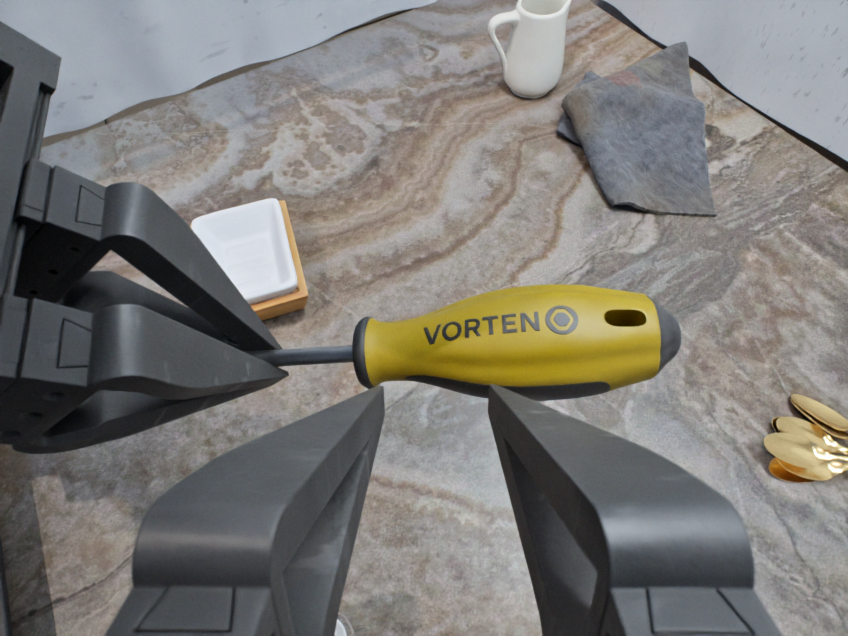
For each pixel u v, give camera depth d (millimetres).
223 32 646
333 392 436
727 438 400
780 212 513
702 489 74
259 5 635
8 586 370
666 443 400
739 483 382
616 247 501
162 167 594
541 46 561
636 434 405
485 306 157
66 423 136
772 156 554
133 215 132
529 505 112
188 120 636
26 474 413
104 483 406
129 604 66
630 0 688
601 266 490
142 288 165
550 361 148
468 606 349
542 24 543
